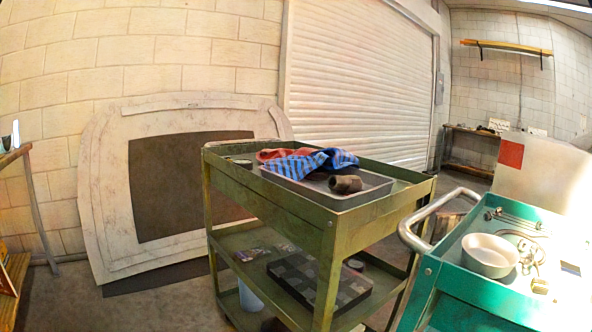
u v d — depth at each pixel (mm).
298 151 955
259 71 1923
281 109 2065
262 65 1925
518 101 3317
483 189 3443
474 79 3980
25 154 863
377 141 2970
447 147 4693
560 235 362
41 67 905
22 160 937
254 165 886
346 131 2609
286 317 614
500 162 1332
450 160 4671
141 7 1245
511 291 205
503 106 3595
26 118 910
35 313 678
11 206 888
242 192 744
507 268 253
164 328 999
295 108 2153
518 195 1181
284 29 1912
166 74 1501
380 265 886
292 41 1935
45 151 1060
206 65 1659
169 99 1522
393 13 2775
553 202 951
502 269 255
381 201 515
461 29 3922
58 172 1149
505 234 416
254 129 1910
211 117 1709
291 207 535
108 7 1096
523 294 190
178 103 1551
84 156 1157
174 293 1272
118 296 1122
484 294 236
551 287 218
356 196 531
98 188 1214
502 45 3087
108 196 1264
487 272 269
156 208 1462
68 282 1061
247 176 671
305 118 2243
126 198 1348
